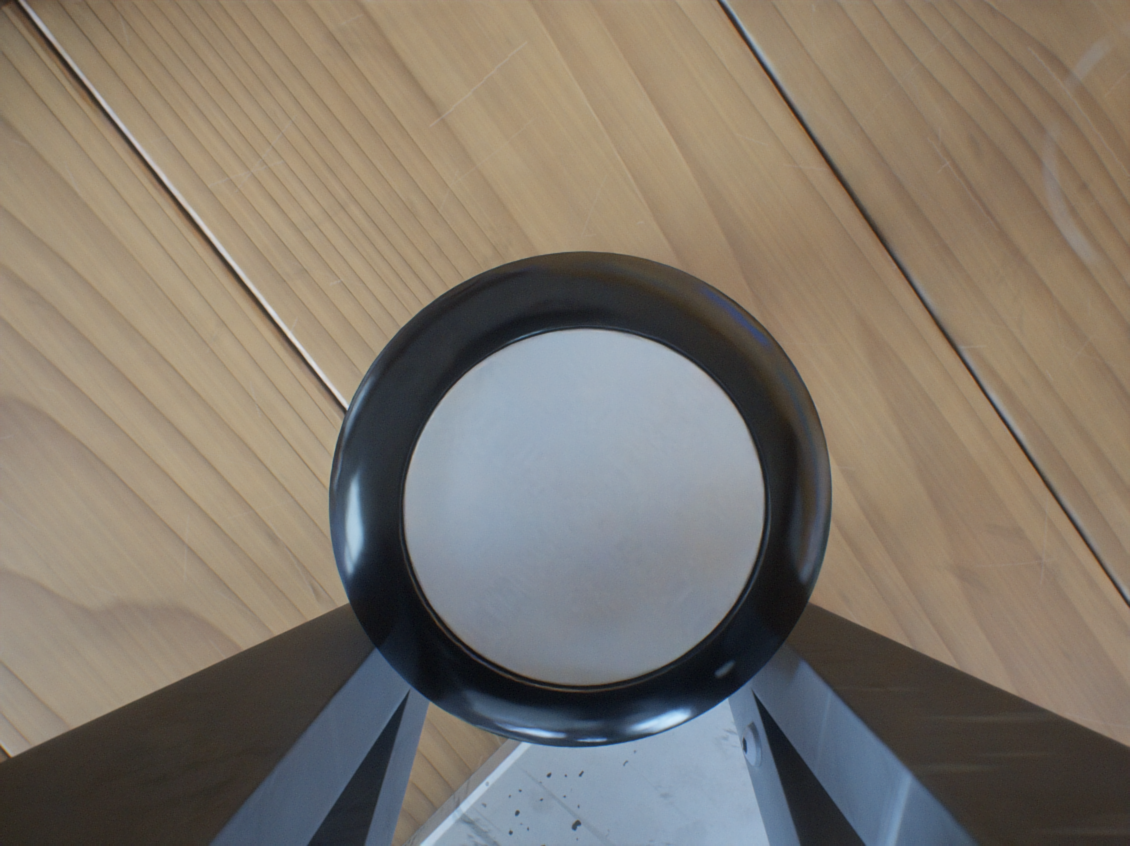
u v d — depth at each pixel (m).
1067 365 0.243
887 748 0.062
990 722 0.066
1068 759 0.060
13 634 0.233
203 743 0.062
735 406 0.076
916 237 0.236
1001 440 0.244
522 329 0.073
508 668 0.076
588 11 0.223
